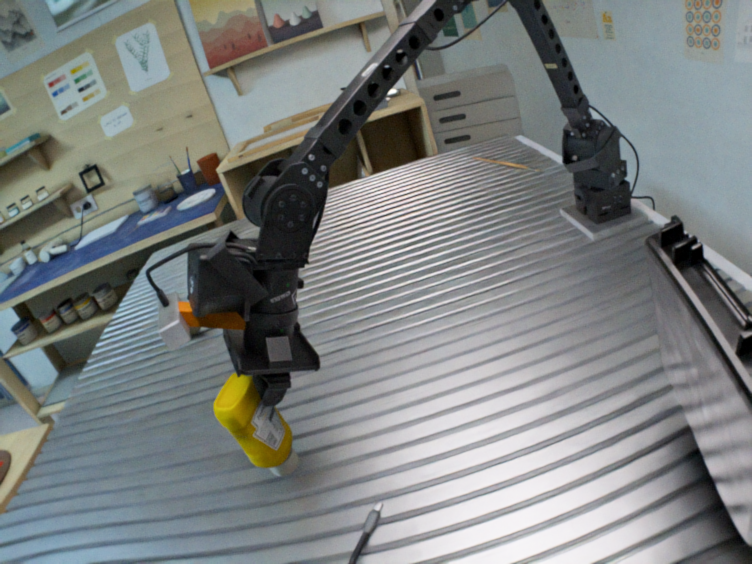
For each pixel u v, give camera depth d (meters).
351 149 2.063
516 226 0.922
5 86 1.627
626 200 0.792
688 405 0.336
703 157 1.519
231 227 1.441
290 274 0.469
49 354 2.253
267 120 1.957
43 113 1.722
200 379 0.779
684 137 1.600
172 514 0.521
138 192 1.874
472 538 0.409
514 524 0.408
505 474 0.464
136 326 1.040
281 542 0.463
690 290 0.275
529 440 0.492
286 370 0.464
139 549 0.475
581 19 2.013
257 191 0.446
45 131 1.765
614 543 0.350
